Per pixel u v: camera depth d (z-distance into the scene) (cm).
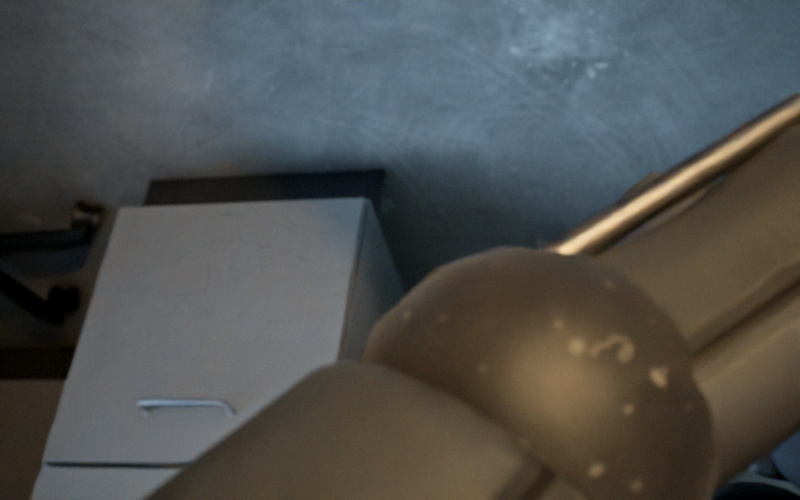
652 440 5.7
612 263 6.5
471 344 5.8
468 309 5.9
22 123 205.4
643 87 181.8
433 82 186.1
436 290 6.2
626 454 5.7
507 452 5.3
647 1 168.5
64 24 185.4
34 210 225.1
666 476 5.7
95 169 213.2
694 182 7.1
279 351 178.5
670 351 5.9
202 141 203.7
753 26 169.9
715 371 6.0
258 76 189.6
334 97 191.4
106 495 170.6
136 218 199.5
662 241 6.6
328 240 188.5
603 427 5.7
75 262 237.4
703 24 170.7
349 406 5.5
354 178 204.0
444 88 186.9
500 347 5.7
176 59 188.7
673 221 6.8
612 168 197.1
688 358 6.0
